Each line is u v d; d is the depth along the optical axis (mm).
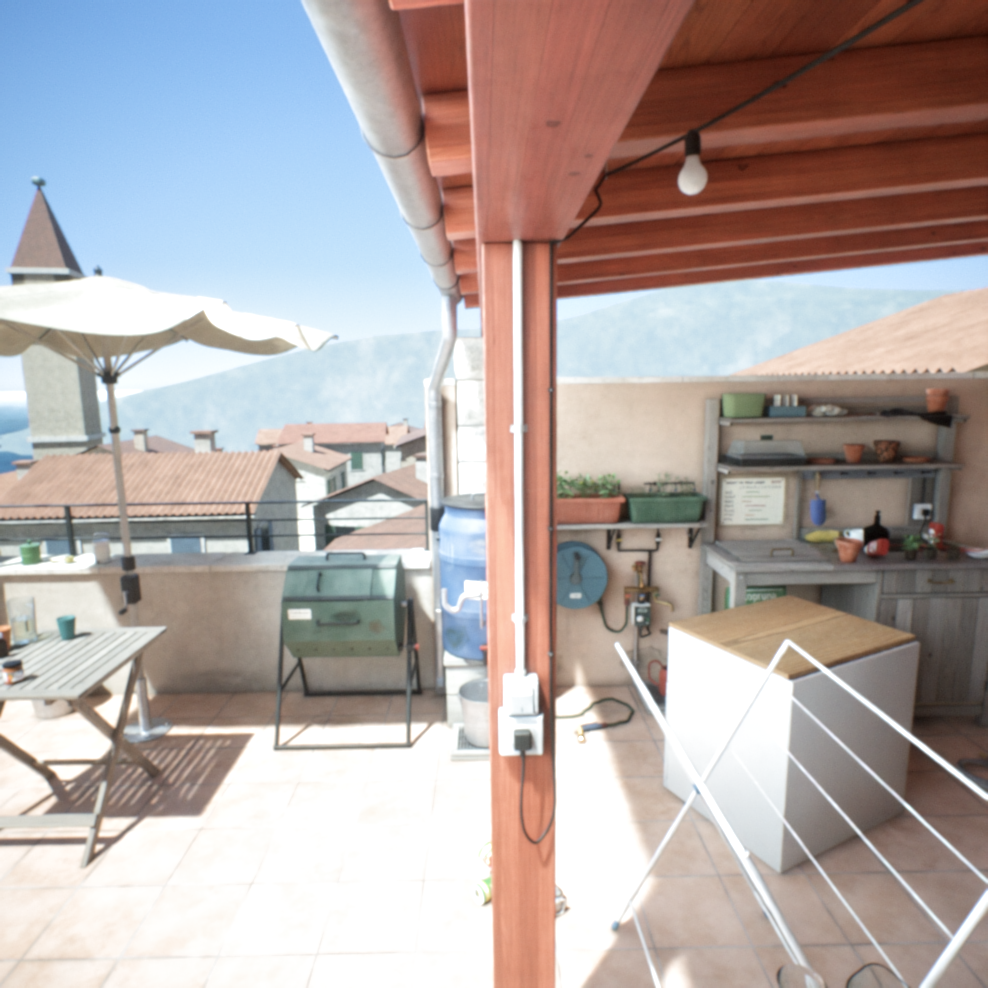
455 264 2517
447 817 2861
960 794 2969
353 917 2330
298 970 2122
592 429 3832
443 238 2192
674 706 2946
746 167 1883
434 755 3340
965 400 3827
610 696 3940
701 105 1275
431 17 1009
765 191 1894
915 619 3432
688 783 2909
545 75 568
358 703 3896
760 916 2310
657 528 3913
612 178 1884
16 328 3024
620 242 2510
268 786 3100
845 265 3737
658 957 2151
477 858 2611
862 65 1267
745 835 2642
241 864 2596
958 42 1262
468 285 3132
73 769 3261
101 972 2124
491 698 1382
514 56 534
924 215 2505
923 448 3870
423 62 1145
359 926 2291
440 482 3793
